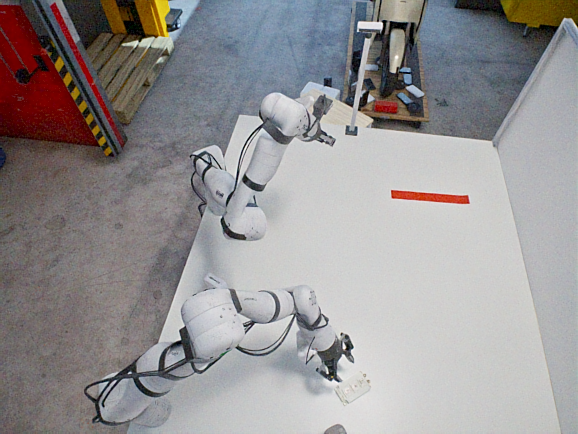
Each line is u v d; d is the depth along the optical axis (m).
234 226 0.915
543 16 3.672
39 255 2.436
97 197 2.721
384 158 1.683
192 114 3.256
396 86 3.161
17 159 2.965
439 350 1.183
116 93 3.254
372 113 3.002
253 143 1.750
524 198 1.420
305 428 1.060
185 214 2.620
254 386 1.128
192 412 1.087
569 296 1.091
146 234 2.525
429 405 1.089
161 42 3.703
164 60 3.724
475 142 1.738
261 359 1.175
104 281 2.321
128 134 3.117
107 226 2.568
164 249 2.454
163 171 2.863
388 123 3.155
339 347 0.989
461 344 1.193
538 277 1.262
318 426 1.062
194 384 1.133
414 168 1.645
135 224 2.575
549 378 1.125
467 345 1.190
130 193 2.739
